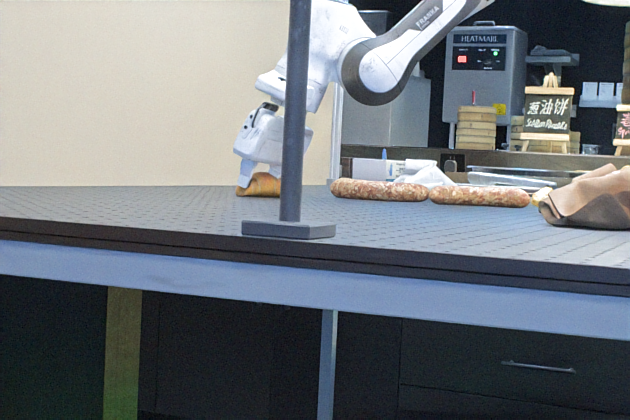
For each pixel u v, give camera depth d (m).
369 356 3.065
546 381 2.853
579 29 5.983
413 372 3.009
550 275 0.770
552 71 6.047
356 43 1.639
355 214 1.311
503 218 1.412
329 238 0.883
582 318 0.772
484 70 5.852
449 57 5.939
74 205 1.177
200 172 2.166
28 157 1.649
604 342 2.789
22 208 1.070
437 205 1.758
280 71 1.691
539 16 6.077
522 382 2.880
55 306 1.827
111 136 1.860
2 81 1.581
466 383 2.945
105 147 1.844
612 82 5.909
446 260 0.797
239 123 2.316
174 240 0.880
